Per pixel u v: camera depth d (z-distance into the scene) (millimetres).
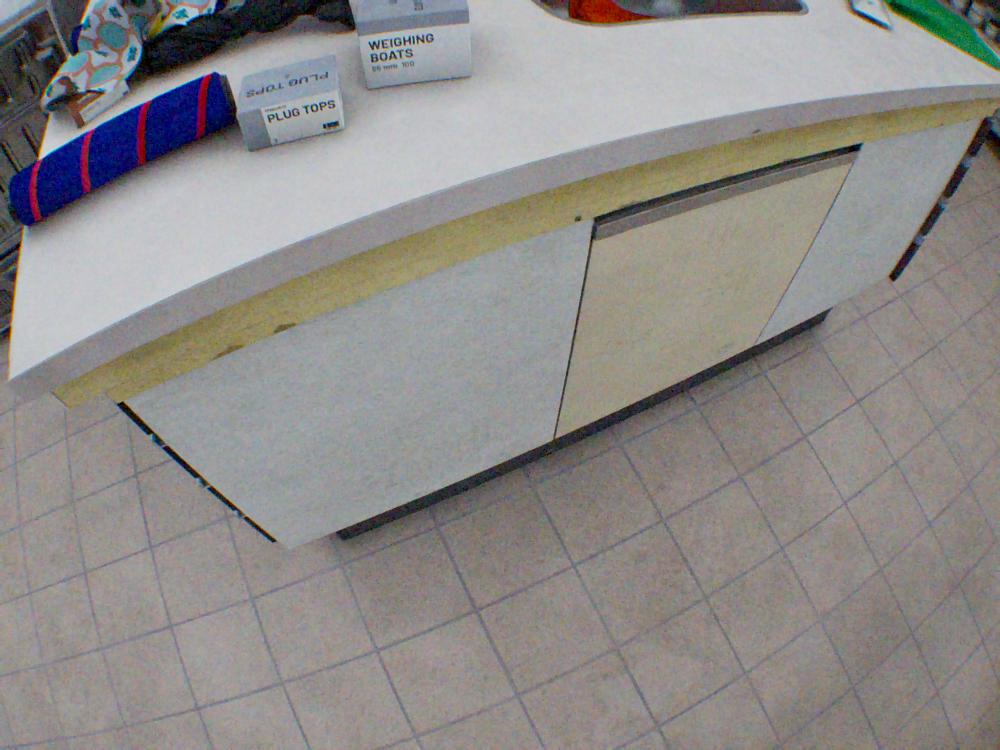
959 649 985
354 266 475
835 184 724
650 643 1078
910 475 1217
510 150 428
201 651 1065
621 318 775
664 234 653
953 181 910
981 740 847
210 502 1227
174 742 958
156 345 437
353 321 550
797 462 1251
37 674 992
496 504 1227
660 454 1272
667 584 1135
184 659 1053
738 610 1099
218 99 421
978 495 1173
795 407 1318
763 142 558
